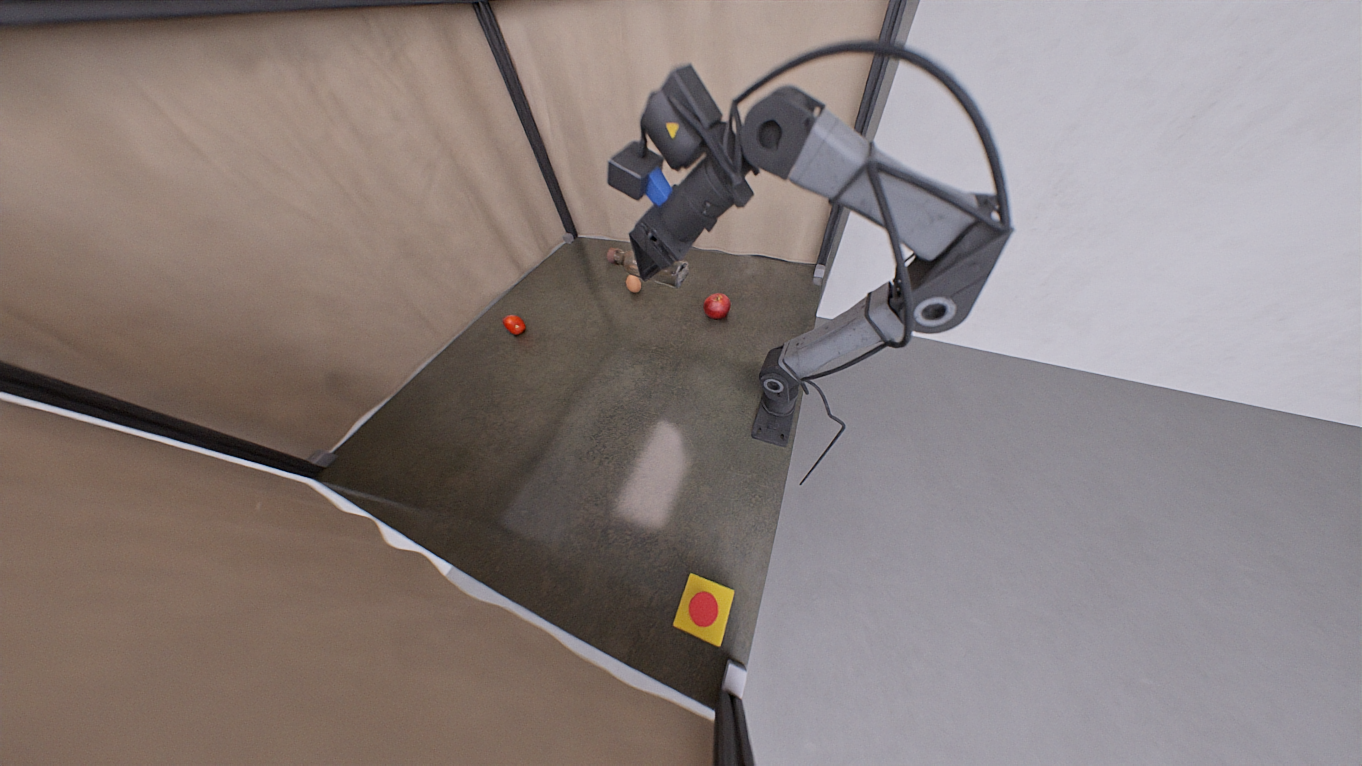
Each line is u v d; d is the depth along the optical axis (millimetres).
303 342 552
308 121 493
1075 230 1083
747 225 913
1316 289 948
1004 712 802
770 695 866
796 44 571
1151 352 1304
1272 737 723
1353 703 743
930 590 994
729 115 276
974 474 1220
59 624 135
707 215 342
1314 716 737
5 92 289
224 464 461
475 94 726
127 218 365
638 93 722
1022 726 782
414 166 652
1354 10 597
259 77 434
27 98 299
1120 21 720
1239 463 1158
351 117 542
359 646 222
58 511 203
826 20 531
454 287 812
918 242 268
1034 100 880
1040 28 775
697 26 596
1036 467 1216
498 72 754
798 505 1202
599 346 772
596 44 674
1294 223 860
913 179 225
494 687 257
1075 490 1148
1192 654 834
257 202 464
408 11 565
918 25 851
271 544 304
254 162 450
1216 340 1173
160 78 363
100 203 347
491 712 225
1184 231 970
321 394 604
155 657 143
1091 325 1316
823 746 793
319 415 606
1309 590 896
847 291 1656
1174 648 846
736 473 550
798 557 1089
